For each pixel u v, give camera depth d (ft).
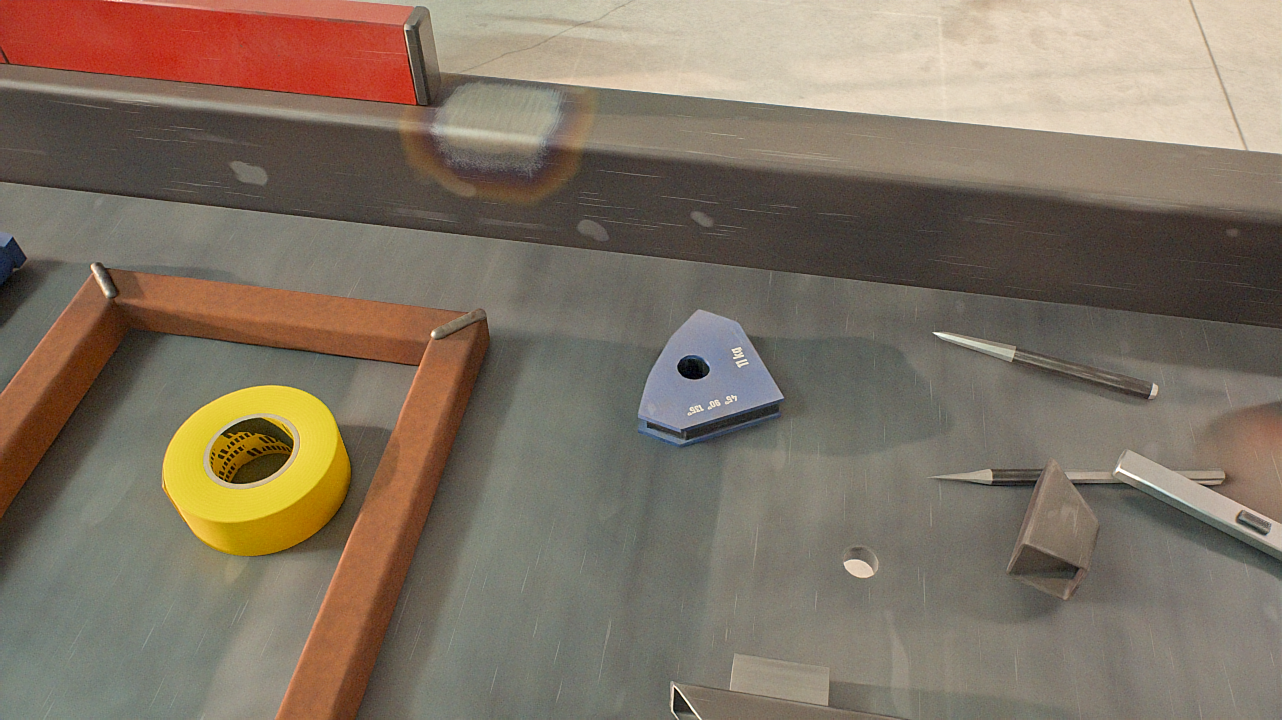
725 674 1.458
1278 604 1.534
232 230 2.089
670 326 1.913
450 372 1.728
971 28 8.108
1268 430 1.753
